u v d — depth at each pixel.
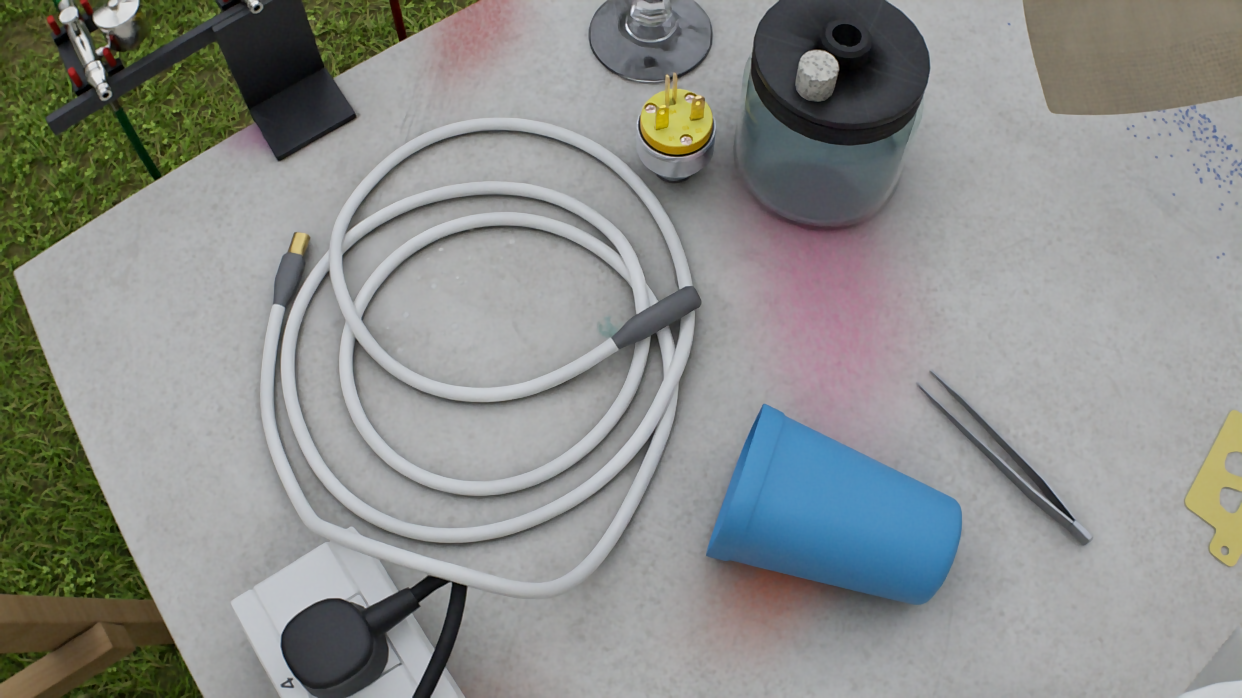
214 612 0.502
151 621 0.842
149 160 0.648
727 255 0.583
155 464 0.531
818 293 0.575
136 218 0.588
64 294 0.569
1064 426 0.548
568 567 0.516
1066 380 0.558
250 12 0.555
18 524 1.273
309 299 0.565
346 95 0.622
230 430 0.540
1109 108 0.452
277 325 0.554
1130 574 0.517
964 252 0.587
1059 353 0.564
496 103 0.620
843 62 0.511
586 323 0.566
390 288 0.572
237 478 0.530
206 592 0.506
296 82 0.620
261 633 0.455
